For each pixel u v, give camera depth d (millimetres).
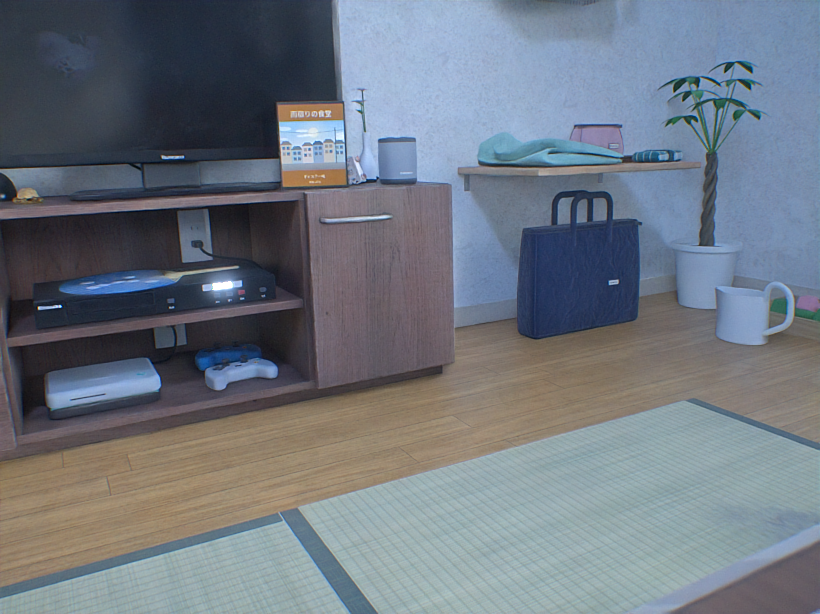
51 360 1512
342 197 1349
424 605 794
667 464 1123
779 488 1033
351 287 1395
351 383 1504
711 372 1561
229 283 1330
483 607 787
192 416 1350
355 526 966
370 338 1437
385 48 1755
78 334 1197
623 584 820
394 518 984
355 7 1698
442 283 1496
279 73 1406
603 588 814
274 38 1388
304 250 1353
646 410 1352
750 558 234
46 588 841
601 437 1234
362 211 1375
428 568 864
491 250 2029
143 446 1251
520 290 1877
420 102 1830
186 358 1594
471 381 1550
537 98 2005
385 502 1030
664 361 1650
